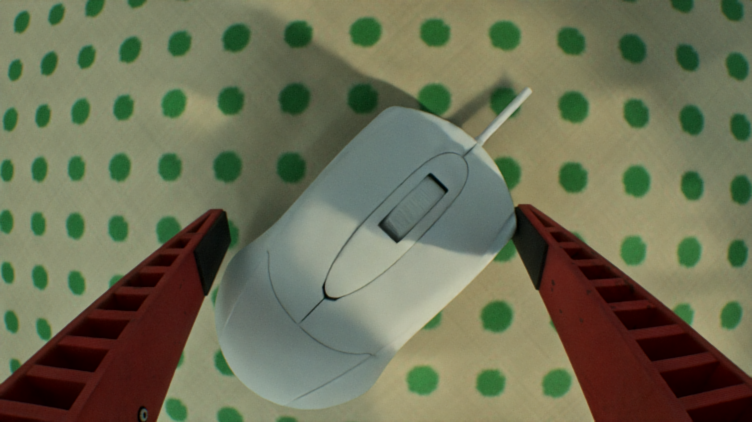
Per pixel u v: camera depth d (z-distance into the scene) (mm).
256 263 113
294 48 142
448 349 141
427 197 113
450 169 118
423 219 113
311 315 108
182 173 148
